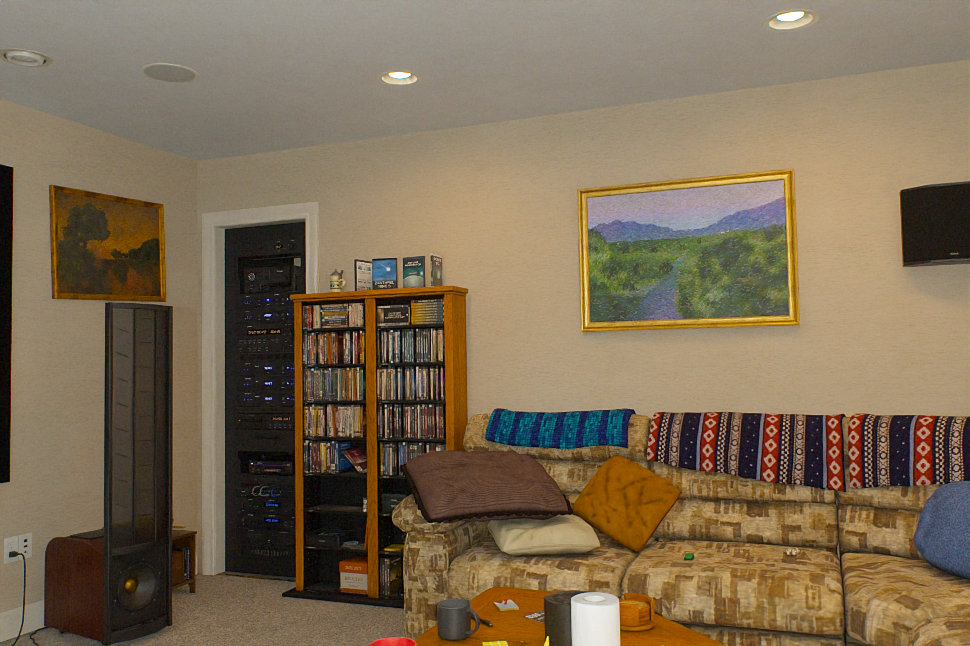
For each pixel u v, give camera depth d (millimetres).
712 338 3916
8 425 3783
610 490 3496
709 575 2976
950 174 3580
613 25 3147
